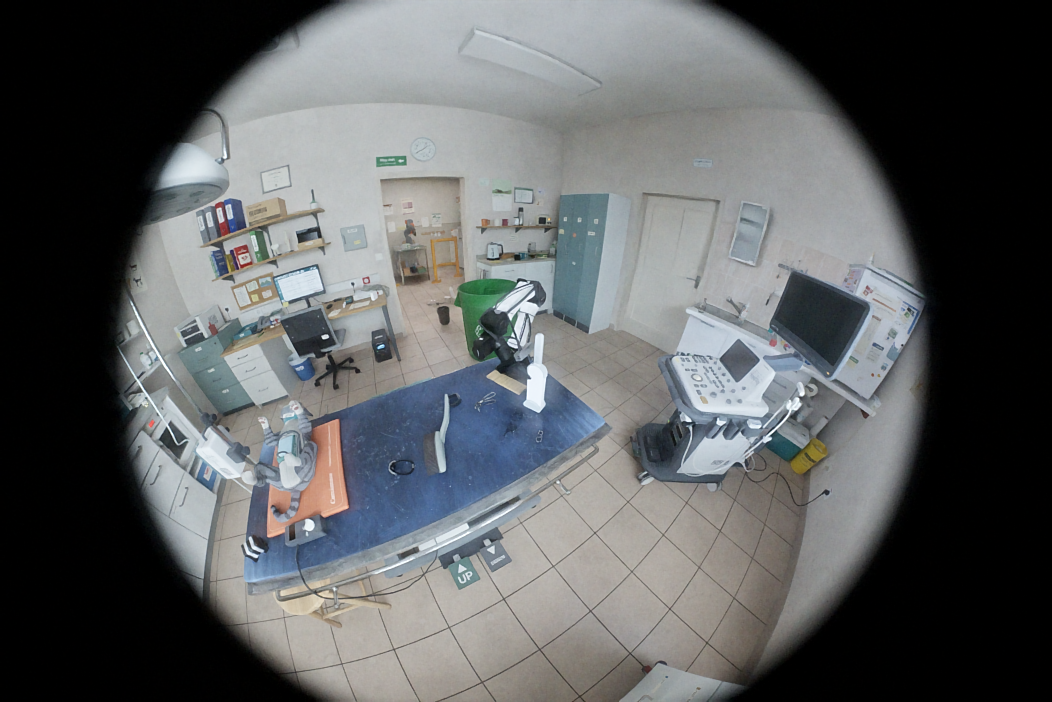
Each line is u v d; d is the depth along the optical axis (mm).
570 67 992
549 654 505
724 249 1611
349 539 393
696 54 526
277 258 1518
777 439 1232
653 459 1233
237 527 627
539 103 1673
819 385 1112
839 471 628
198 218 686
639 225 2306
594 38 651
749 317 1603
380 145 1569
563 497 1213
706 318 1565
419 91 1261
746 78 515
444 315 3039
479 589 765
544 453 681
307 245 1550
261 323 1514
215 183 97
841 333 416
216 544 458
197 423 930
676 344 2493
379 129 1462
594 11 421
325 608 508
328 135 1218
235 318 1405
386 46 593
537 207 2983
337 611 447
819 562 361
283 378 1660
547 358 2485
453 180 5593
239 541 567
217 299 1210
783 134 704
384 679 311
